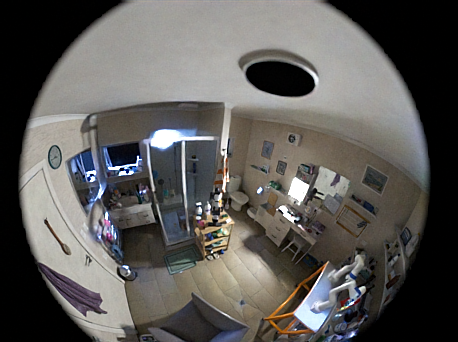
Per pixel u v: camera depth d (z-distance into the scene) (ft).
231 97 3.211
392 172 1.739
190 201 9.589
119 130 4.771
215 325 2.003
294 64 0.728
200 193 8.395
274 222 7.237
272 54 0.737
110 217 4.507
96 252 2.517
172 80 1.745
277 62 0.774
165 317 2.697
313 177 5.480
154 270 4.838
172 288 4.213
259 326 2.702
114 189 5.809
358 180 3.573
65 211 1.419
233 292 4.490
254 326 2.732
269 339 1.923
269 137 8.168
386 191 2.110
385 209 2.106
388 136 0.785
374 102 0.474
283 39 0.454
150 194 6.886
